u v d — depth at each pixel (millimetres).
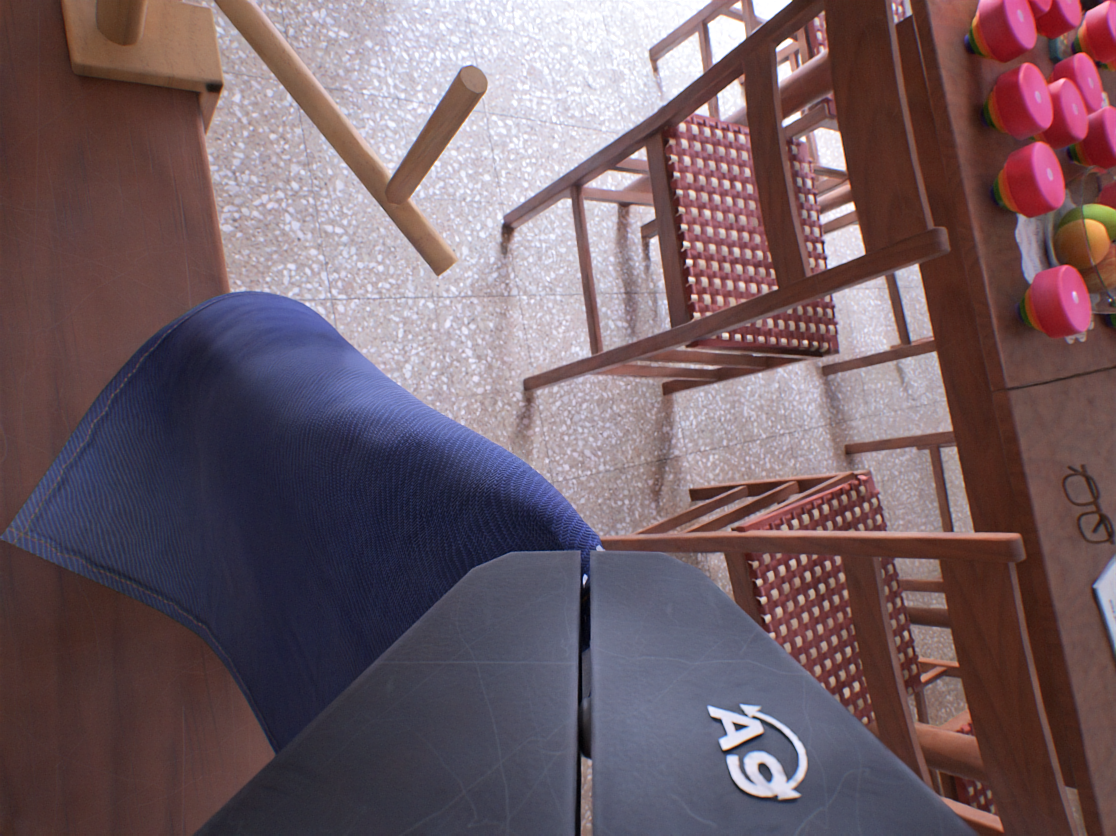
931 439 1867
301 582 197
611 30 1768
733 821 57
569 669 76
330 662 196
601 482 1550
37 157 308
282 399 214
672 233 1139
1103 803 990
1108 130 1189
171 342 310
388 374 1305
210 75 342
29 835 275
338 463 173
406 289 1350
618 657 78
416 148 254
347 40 1354
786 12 917
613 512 1557
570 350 1553
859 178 830
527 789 61
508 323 1471
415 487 147
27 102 309
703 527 1275
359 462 166
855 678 1215
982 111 1077
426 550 143
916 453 2293
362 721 70
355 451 169
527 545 122
